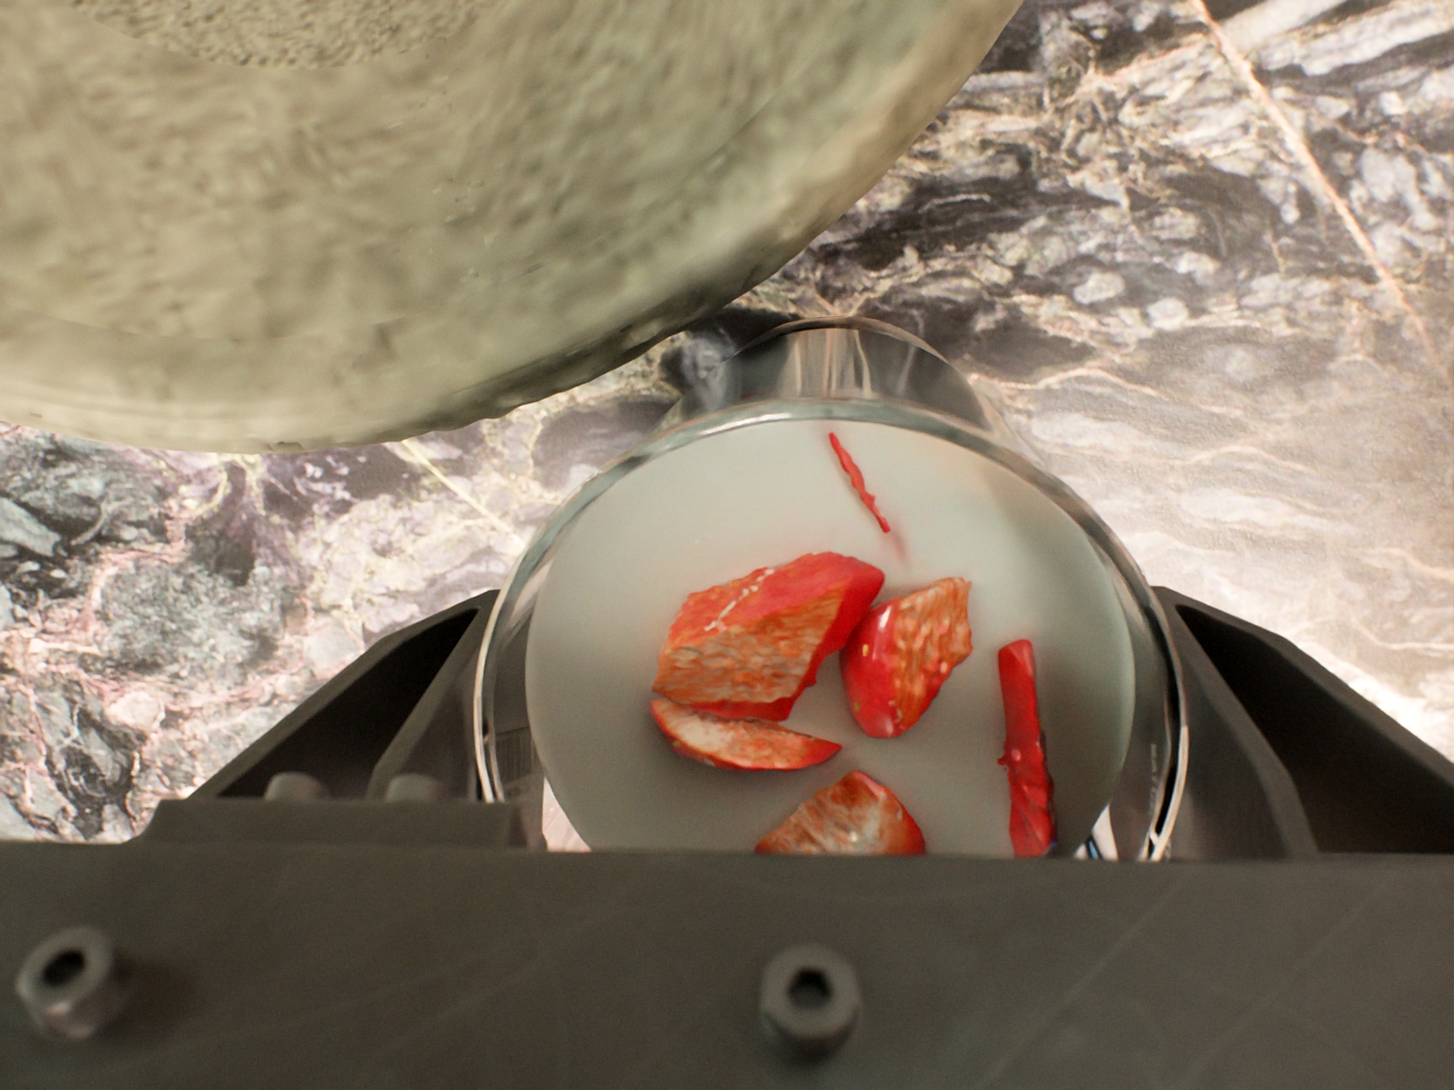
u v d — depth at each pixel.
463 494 0.239
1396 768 0.106
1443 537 0.219
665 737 0.127
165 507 0.248
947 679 0.123
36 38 0.193
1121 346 0.216
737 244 0.155
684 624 0.121
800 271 0.219
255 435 0.171
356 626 0.250
